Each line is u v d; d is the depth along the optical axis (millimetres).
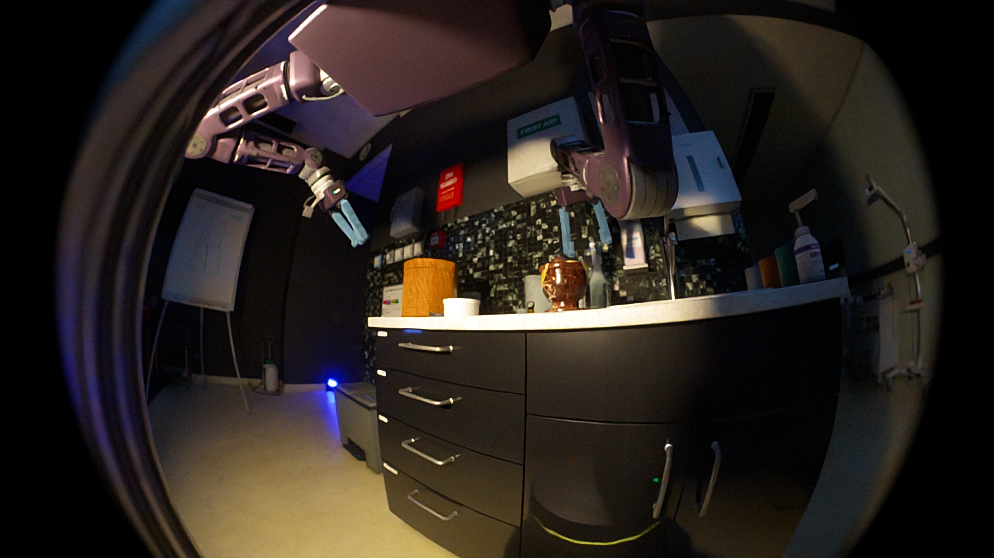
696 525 208
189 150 181
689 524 217
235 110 213
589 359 407
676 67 1166
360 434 1106
